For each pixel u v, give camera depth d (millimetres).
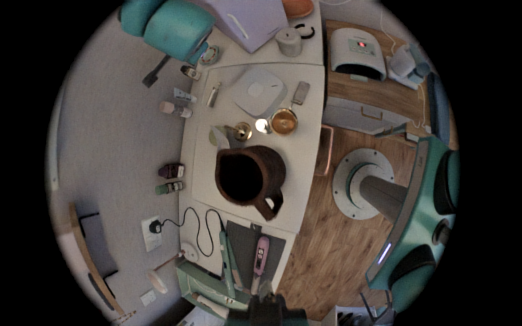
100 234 267
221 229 483
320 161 1060
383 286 244
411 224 222
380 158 836
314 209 1100
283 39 305
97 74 189
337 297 1026
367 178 778
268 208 259
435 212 182
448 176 136
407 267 189
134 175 391
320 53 336
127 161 359
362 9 248
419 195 216
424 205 203
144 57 303
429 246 178
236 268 483
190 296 613
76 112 169
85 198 228
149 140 425
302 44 351
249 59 420
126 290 318
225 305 550
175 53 141
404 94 321
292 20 346
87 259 143
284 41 305
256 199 263
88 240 221
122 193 352
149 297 416
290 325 97
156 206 494
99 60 175
